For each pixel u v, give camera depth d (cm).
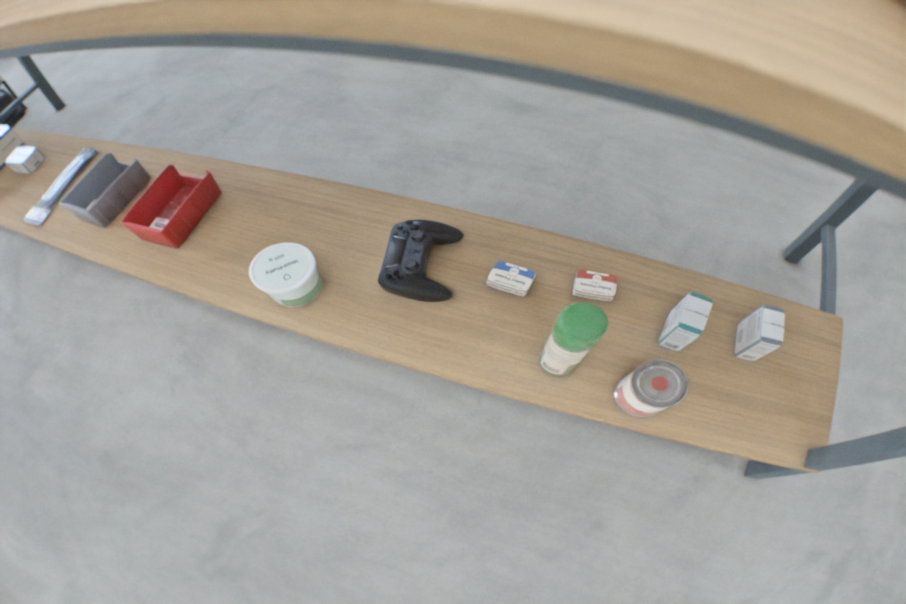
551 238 84.8
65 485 81.8
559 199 113.7
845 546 74.2
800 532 76.9
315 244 84.8
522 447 87.8
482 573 76.9
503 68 19.6
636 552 77.8
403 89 133.6
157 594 72.2
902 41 14.2
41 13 16.6
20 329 99.2
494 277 78.5
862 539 74.4
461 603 74.1
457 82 134.9
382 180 116.8
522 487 84.4
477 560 78.1
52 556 73.5
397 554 78.6
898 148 11.7
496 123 126.0
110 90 144.0
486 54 14.8
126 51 158.1
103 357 96.0
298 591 74.7
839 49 12.7
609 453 86.9
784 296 101.5
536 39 13.6
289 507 82.5
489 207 112.6
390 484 84.8
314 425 89.9
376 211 87.9
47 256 109.3
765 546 76.3
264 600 73.5
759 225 110.7
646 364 66.2
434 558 78.3
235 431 89.1
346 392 93.0
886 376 91.5
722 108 13.6
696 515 80.5
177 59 149.9
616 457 86.5
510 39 13.9
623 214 111.7
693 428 69.2
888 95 11.6
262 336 98.4
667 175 117.6
